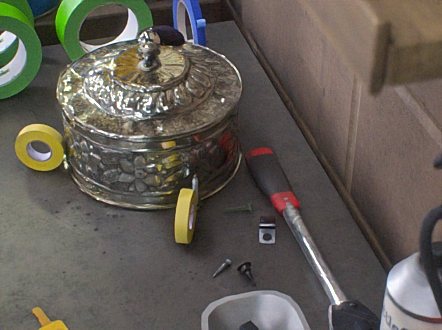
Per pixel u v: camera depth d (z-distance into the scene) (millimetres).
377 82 372
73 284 983
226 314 904
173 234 1042
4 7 1198
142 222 1057
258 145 1166
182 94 1049
